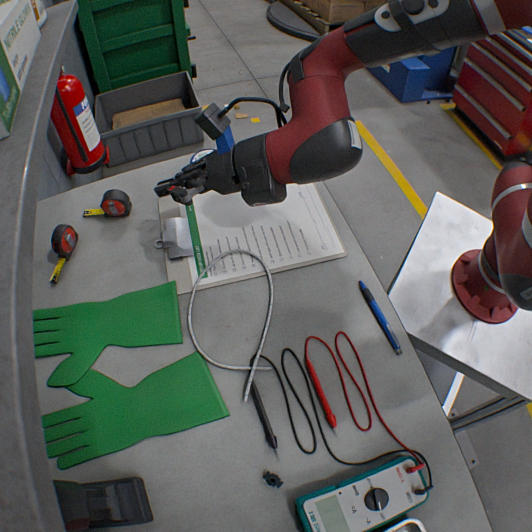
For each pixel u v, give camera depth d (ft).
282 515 1.457
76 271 2.163
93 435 1.628
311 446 1.643
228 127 1.796
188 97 7.836
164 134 6.731
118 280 2.131
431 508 1.429
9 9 0.818
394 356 1.882
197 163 2.118
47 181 3.490
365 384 1.806
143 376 1.825
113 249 2.251
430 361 3.981
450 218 3.119
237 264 2.178
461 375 4.224
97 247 2.260
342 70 1.636
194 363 1.857
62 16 1.287
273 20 10.342
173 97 7.698
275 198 1.785
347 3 8.763
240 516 1.454
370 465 1.579
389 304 2.048
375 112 7.834
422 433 1.650
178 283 2.112
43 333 1.919
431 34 1.246
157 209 2.420
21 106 0.847
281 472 1.575
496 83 6.203
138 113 7.375
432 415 1.698
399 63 7.547
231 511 1.467
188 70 7.480
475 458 4.002
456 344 2.486
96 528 1.367
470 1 1.057
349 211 6.239
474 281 2.589
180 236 2.255
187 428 1.679
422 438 1.636
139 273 2.158
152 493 1.498
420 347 2.609
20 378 0.466
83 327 1.954
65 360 1.841
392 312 2.021
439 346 2.484
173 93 7.613
